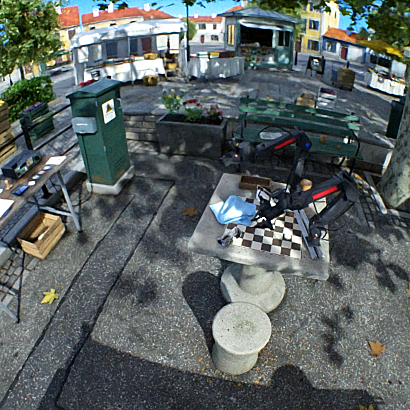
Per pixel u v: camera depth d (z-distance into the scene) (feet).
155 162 11.241
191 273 6.680
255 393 4.248
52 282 6.205
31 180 5.686
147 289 6.255
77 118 7.494
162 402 4.088
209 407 4.037
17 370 4.130
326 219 3.717
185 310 5.823
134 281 6.430
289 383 4.361
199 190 9.587
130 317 5.612
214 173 10.523
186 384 4.427
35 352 4.556
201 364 4.788
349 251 7.189
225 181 5.676
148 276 6.572
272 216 3.934
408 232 7.770
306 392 4.151
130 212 8.583
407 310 5.339
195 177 10.280
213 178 10.230
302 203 3.679
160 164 11.098
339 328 5.270
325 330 5.274
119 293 6.119
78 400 3.887
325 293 6.093
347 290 6.107
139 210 8.668
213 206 4.975
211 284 6.415
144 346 5.063
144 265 6.854
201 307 5.893
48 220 7.665
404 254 6.933
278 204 3.838
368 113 19.382
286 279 6.501
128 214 8.501
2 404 3.557
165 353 4.962
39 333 4.964
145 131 12.745
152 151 12.143
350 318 5.445
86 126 7.503
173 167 10.892
